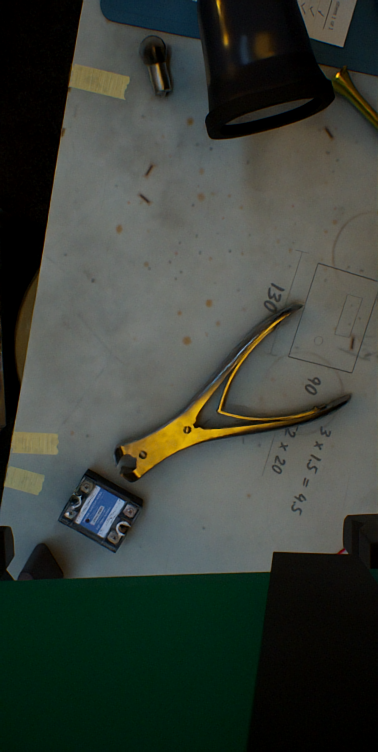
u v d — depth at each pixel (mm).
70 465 639
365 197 622
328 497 649
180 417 618
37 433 635
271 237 623
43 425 635
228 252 624
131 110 609
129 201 617
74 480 641
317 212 622
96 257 621
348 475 647
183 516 647
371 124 616
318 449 644
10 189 1469
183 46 605
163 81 592
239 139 614
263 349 633
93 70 605
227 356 633
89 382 632
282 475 646
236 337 632
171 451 621
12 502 641
